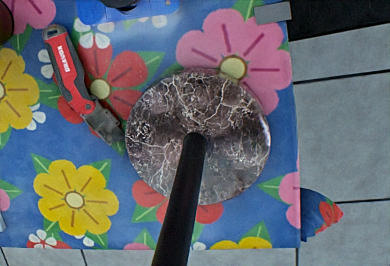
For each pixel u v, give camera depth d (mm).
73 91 473
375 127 1011
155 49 441
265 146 411
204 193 462
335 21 592
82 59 480
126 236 565
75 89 472
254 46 398
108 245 585
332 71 1005
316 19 601
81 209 576
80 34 468
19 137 565
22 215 626
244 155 424
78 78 469
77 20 462
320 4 589
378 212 1097
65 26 471
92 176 545
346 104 1022
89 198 562
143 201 530
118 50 458
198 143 418
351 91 1003
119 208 549
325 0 583
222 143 429
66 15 465
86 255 1633
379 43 926
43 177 578
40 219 615
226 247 509
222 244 509
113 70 471
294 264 1283
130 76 466
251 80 413
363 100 998
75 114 515
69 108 515
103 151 522
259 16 382
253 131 410
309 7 598
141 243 560
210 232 509
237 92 400
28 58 508
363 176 1077
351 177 1093
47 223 613
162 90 432
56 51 463
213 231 507
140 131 462
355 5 568
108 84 481
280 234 471
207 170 449
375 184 1070
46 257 1728
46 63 501
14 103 545
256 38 394
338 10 581
